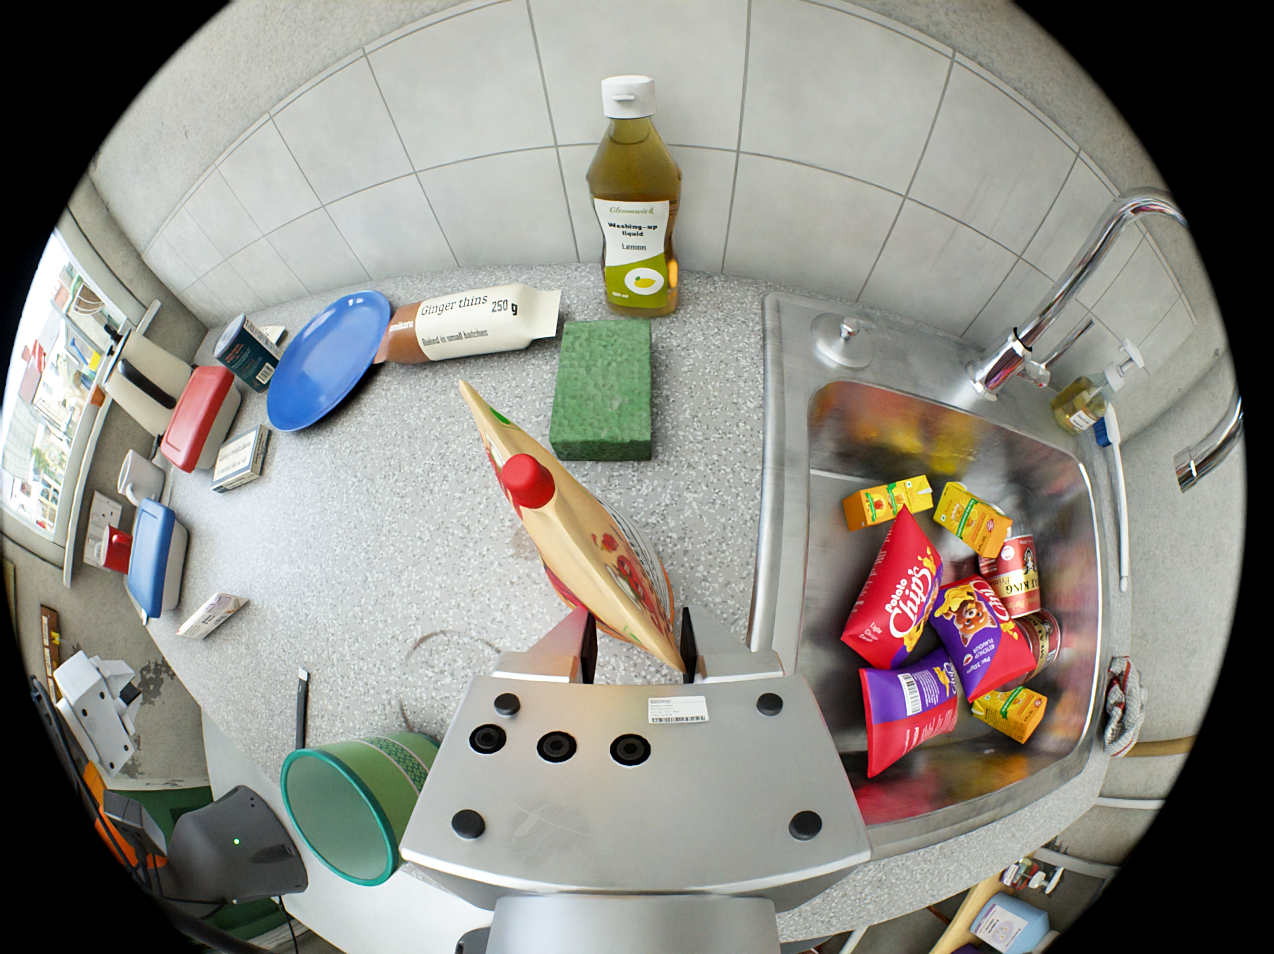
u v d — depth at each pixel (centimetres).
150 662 33.9
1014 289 22.1
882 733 27.9
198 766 38.2
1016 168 11.2
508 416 31.2
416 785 16.3
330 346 36.5
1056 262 15.8
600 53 15.5
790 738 6.6
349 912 24.9
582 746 6.8
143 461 29.8
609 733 7.2
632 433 25.9
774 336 31.8
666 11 11.4
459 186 28.1
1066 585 26.1
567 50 15.2
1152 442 19.1
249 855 19.4
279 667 24.8
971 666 26.7
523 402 31.6
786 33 11.1
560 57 15.8
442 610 26.2
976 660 26.5
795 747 6.4
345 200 27.8
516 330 29.5
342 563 28.0
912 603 31.3
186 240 24.0
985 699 30.0
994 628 26.9
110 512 26.3
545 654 10.4
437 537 28.2
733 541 26.6
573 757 6.6
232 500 31.5
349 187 26.2
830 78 13.5
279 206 25.9
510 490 7.0
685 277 35.5
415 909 27.3
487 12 11.0
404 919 26.1
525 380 32.3
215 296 39.1
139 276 22.8
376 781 13.9
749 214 27.9
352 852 12.6
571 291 35.7
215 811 21.0
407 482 30.0
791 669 23.0
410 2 8.3
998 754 23.2
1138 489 23.6
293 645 25.6
